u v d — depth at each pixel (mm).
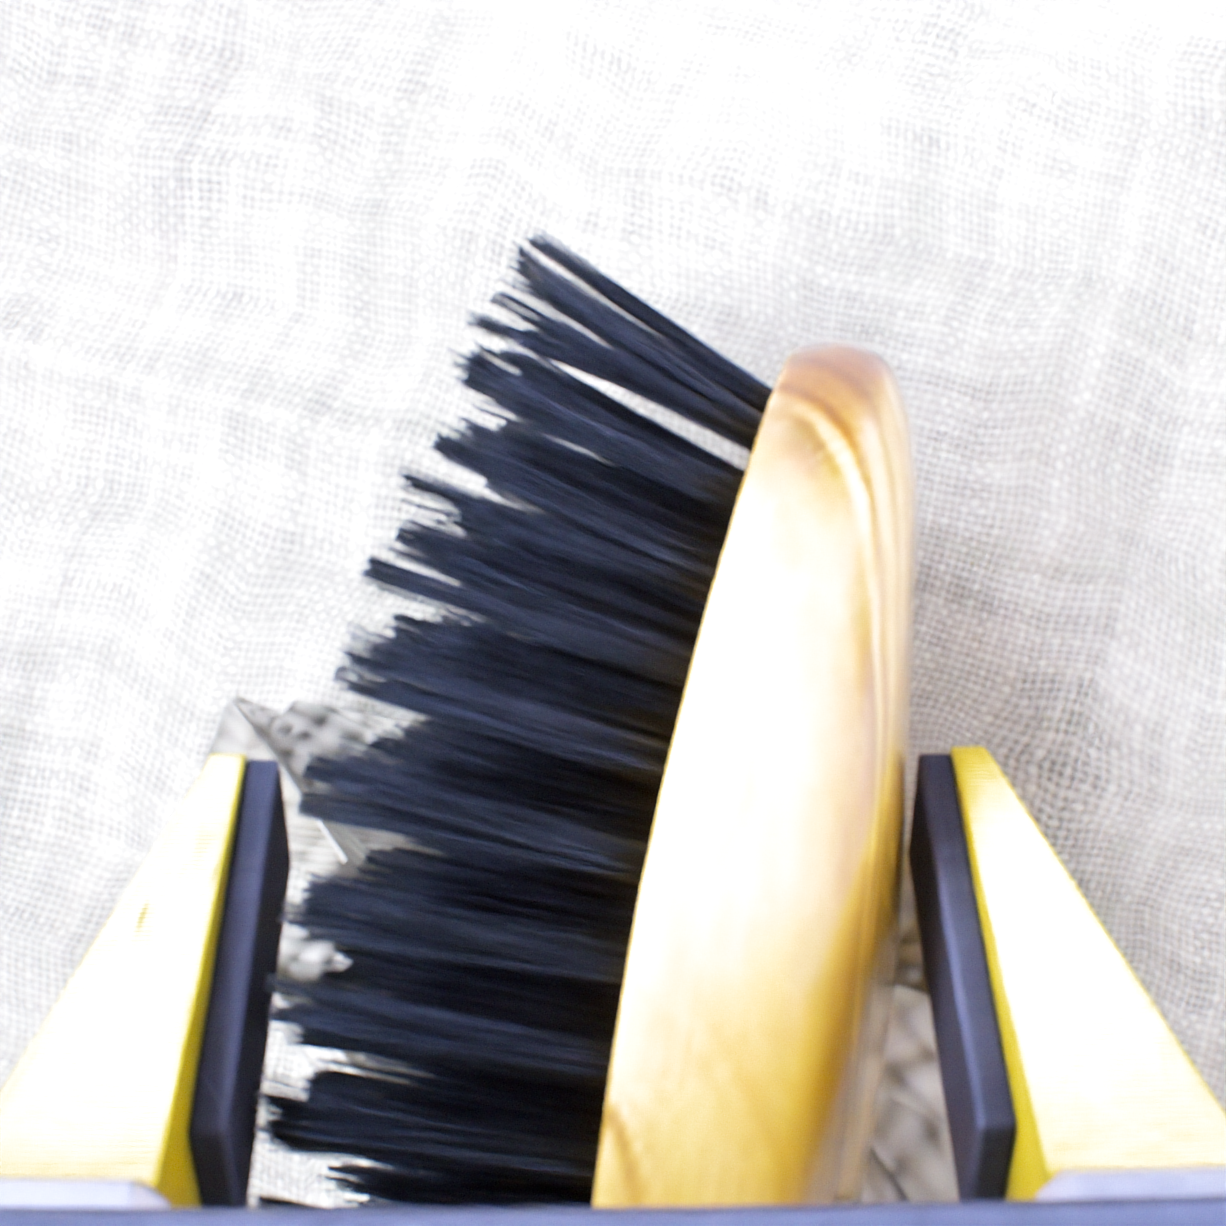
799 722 124
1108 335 160
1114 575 160
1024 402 161
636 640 128
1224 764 159
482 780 138
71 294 167
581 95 164
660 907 123
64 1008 122
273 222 166
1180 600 159
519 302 137
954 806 138
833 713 124
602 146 164
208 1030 125
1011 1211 82
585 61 164
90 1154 113
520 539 141
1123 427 160
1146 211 160
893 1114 149
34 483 167
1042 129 161
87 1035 120
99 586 166
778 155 163
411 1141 124
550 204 164
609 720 133
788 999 123
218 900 131
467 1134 126
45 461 167
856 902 125
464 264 164
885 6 162
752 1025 123
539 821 125
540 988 143
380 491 164
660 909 123
